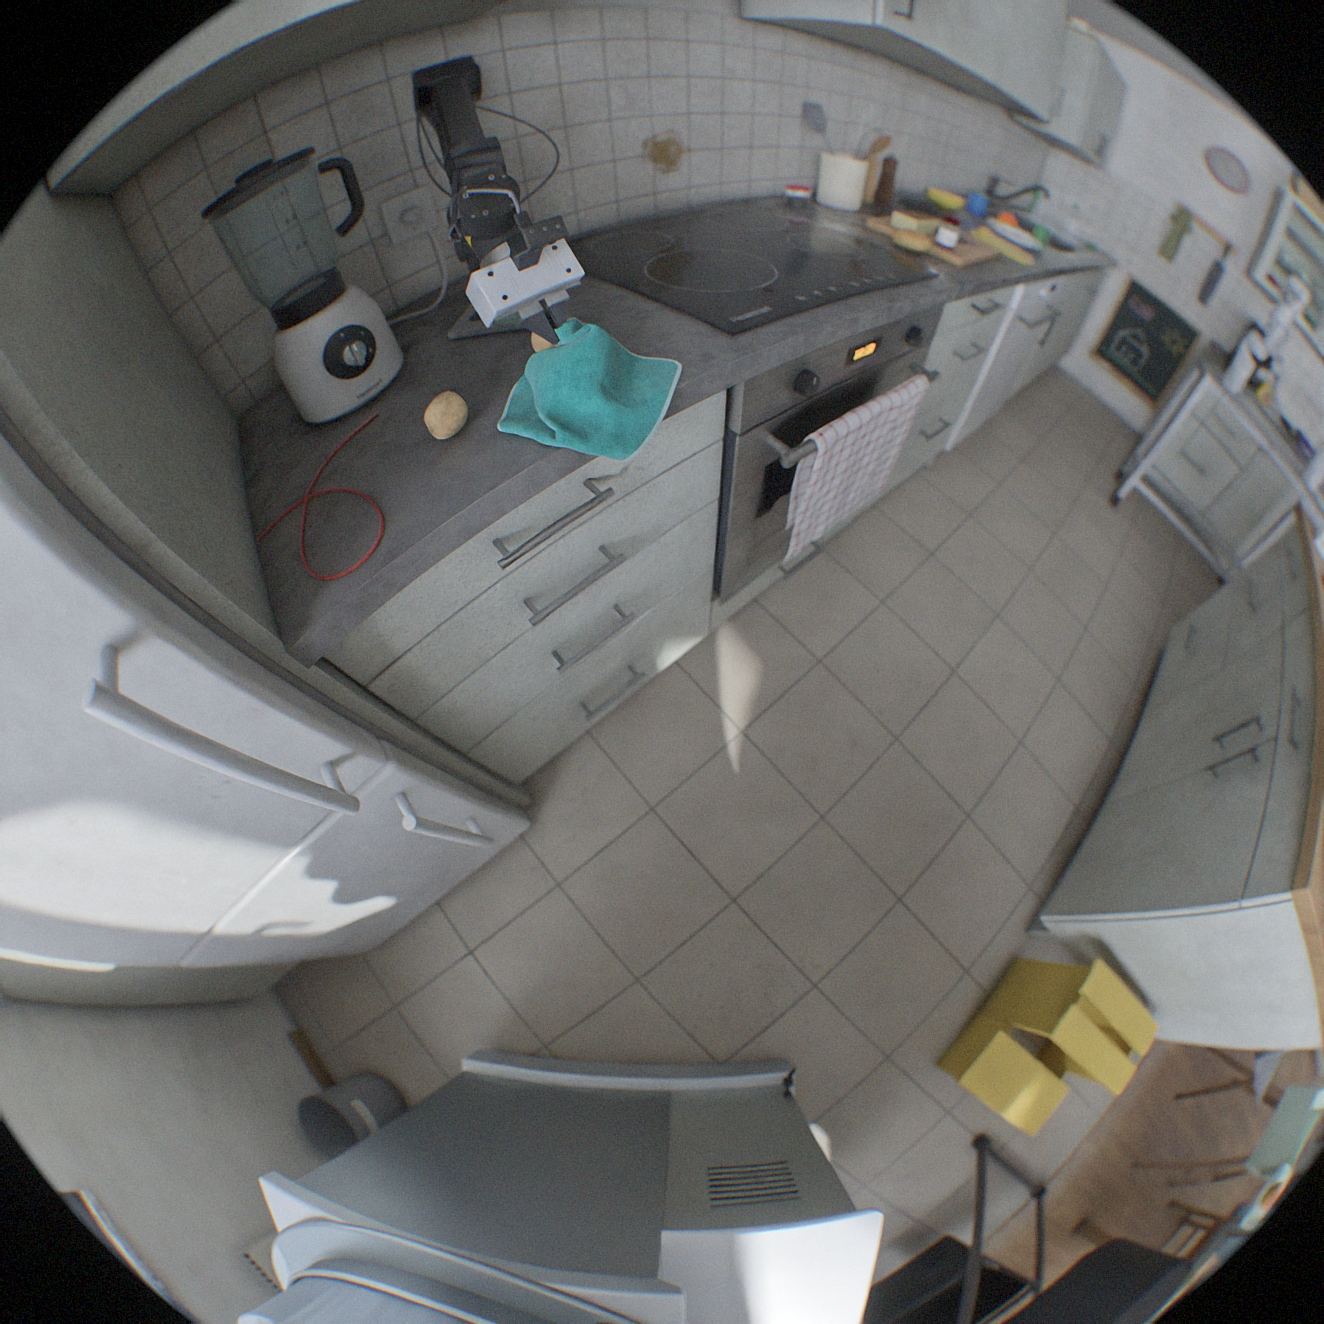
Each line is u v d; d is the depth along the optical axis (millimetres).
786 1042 962
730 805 1200
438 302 601
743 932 1078
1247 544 1267
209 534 311
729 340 521
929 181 1033
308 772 446
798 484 822
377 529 416
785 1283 263
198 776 319
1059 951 981
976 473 1650
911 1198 718
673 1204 395
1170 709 966
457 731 759
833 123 705
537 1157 499
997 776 1196
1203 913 440
